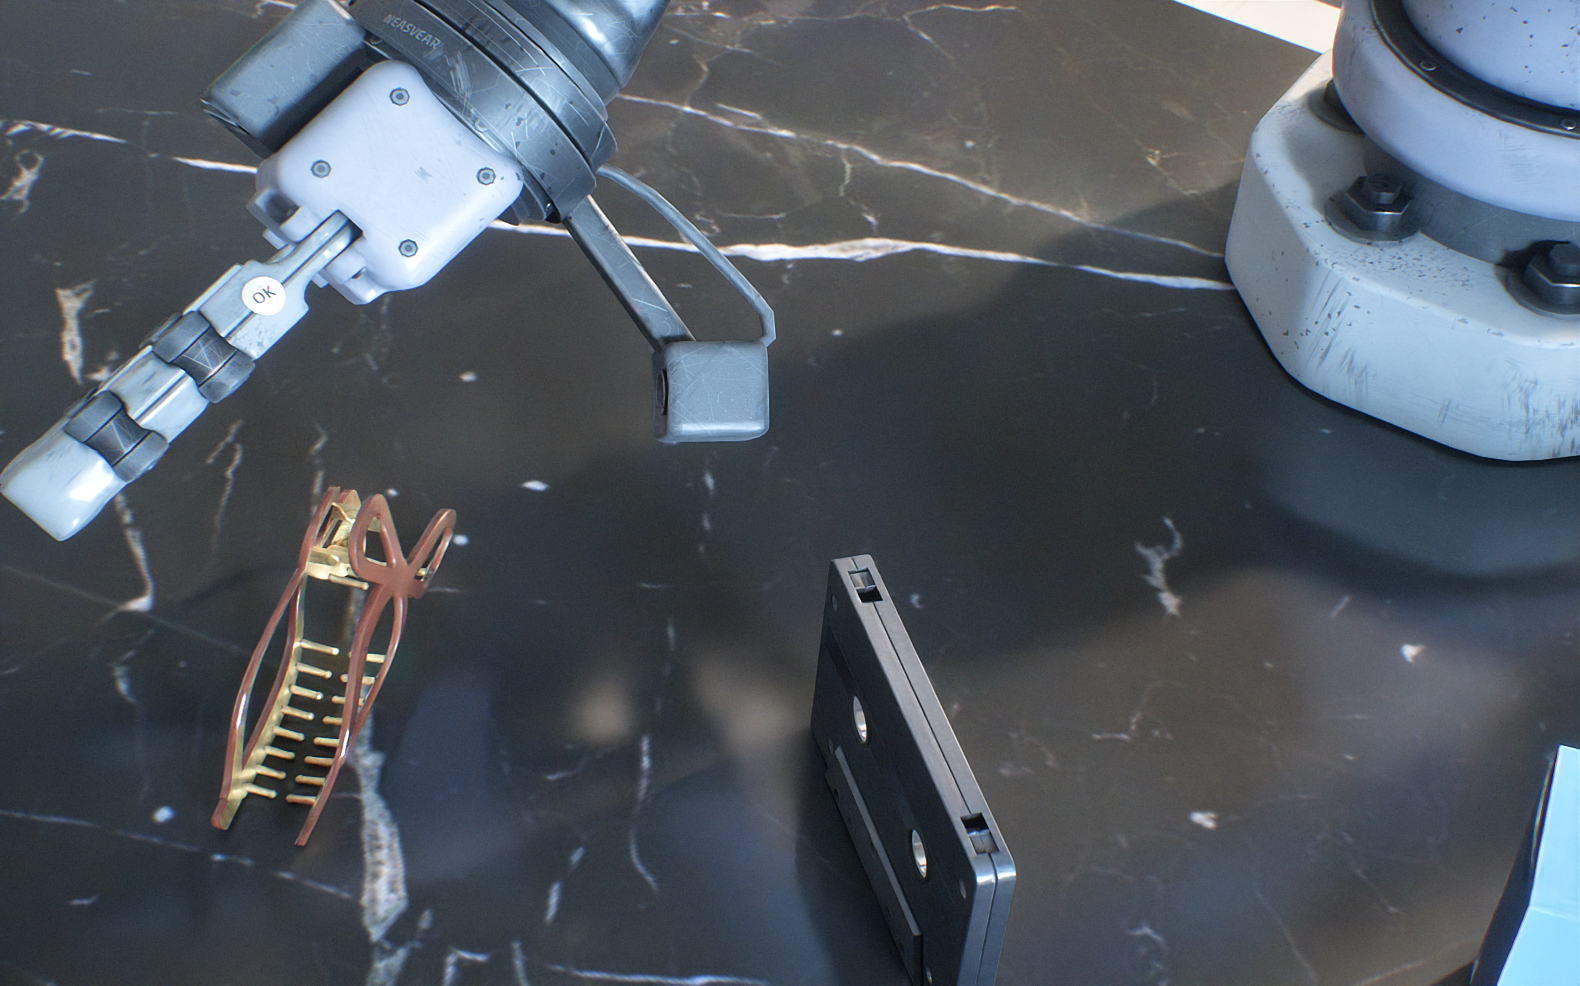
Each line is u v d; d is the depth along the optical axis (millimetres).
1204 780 749
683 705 756
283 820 721
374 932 700
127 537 785
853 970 701
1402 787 752
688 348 723
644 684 760
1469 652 787
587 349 849
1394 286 819
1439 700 774
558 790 734
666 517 803
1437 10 794
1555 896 626
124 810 721
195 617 767
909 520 808
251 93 695
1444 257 830
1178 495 822
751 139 923
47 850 710
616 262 725
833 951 704
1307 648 784
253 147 722
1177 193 917
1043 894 720
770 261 882
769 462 821
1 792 722
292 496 800
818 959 702
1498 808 749
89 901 701
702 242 733
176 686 750
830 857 724
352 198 686
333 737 741
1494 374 818
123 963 689
